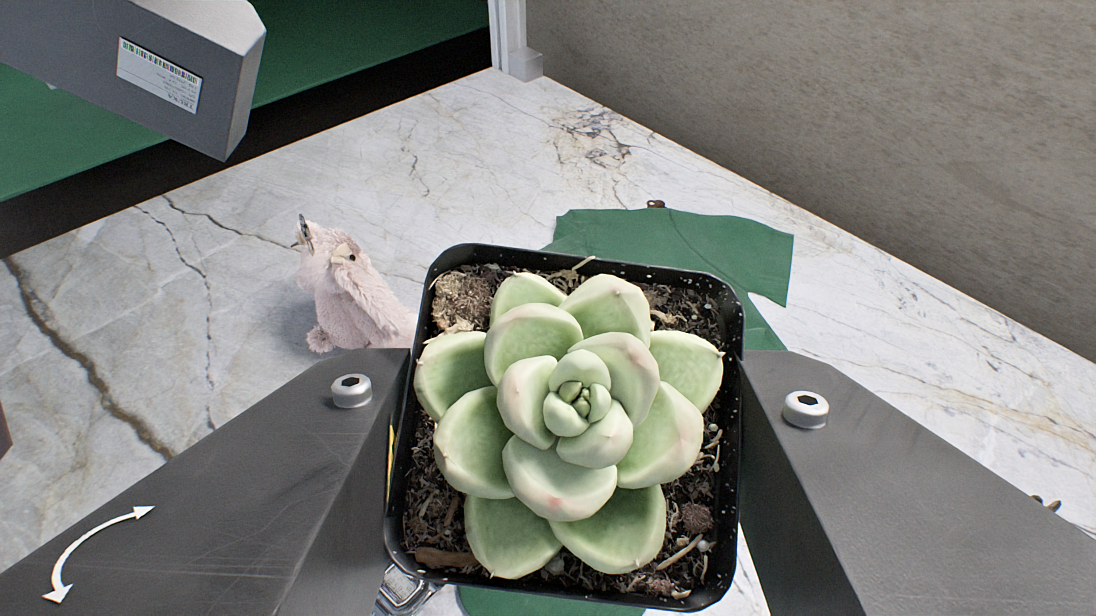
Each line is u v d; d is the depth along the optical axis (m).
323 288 0.544
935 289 0.653
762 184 0.859
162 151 2.226
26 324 0.634
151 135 1.849
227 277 0.679
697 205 0.757
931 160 0.673
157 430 0.544
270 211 0.760
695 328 0.121
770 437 0.093
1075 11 0.522
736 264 0.680
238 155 2.198
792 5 0.710
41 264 0.699
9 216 1.976
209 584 0.067
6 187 1.676
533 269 0.121
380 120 0.907
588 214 0.744
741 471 0.109
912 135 0.676
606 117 0.904
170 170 2.140
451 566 0.106
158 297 0.659
